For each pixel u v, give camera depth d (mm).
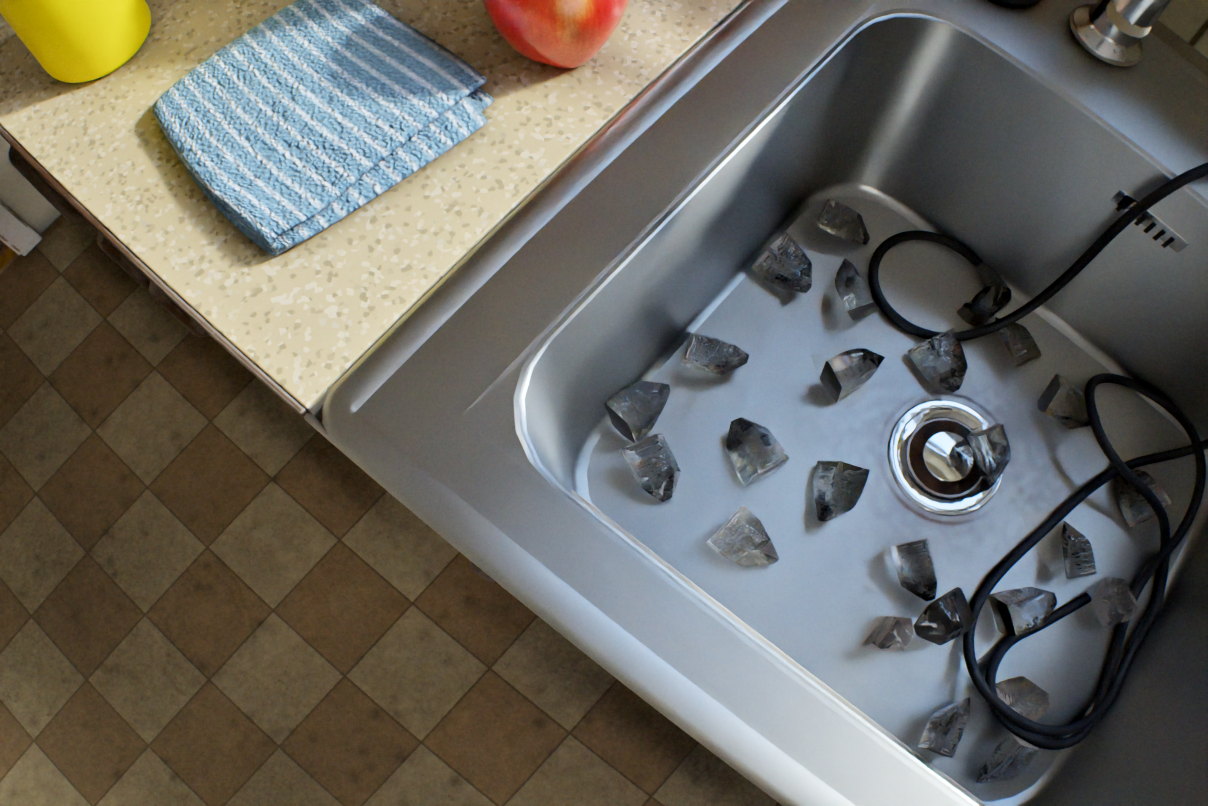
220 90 404
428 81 404
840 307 564
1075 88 425
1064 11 444
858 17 436
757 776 319
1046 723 480
